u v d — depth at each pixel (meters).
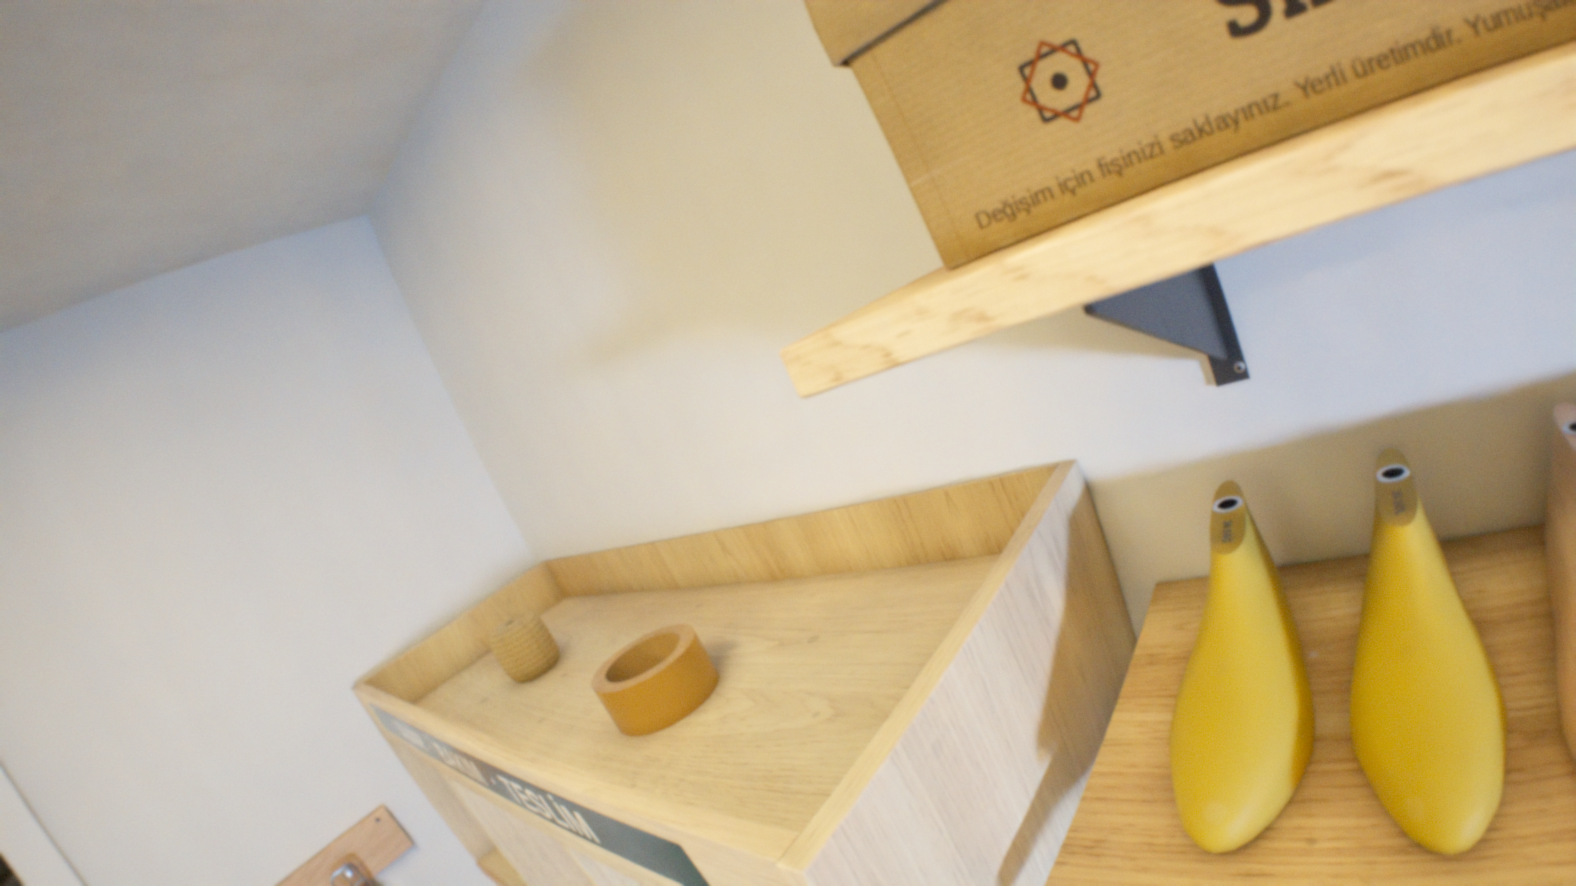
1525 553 0.310
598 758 0.541
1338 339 0.371
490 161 0.779
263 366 0.882
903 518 0.631
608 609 0.947
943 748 0.318
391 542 0.984
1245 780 0.267
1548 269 0.276
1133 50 0.178
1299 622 0.385
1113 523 0.520
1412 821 0.210
